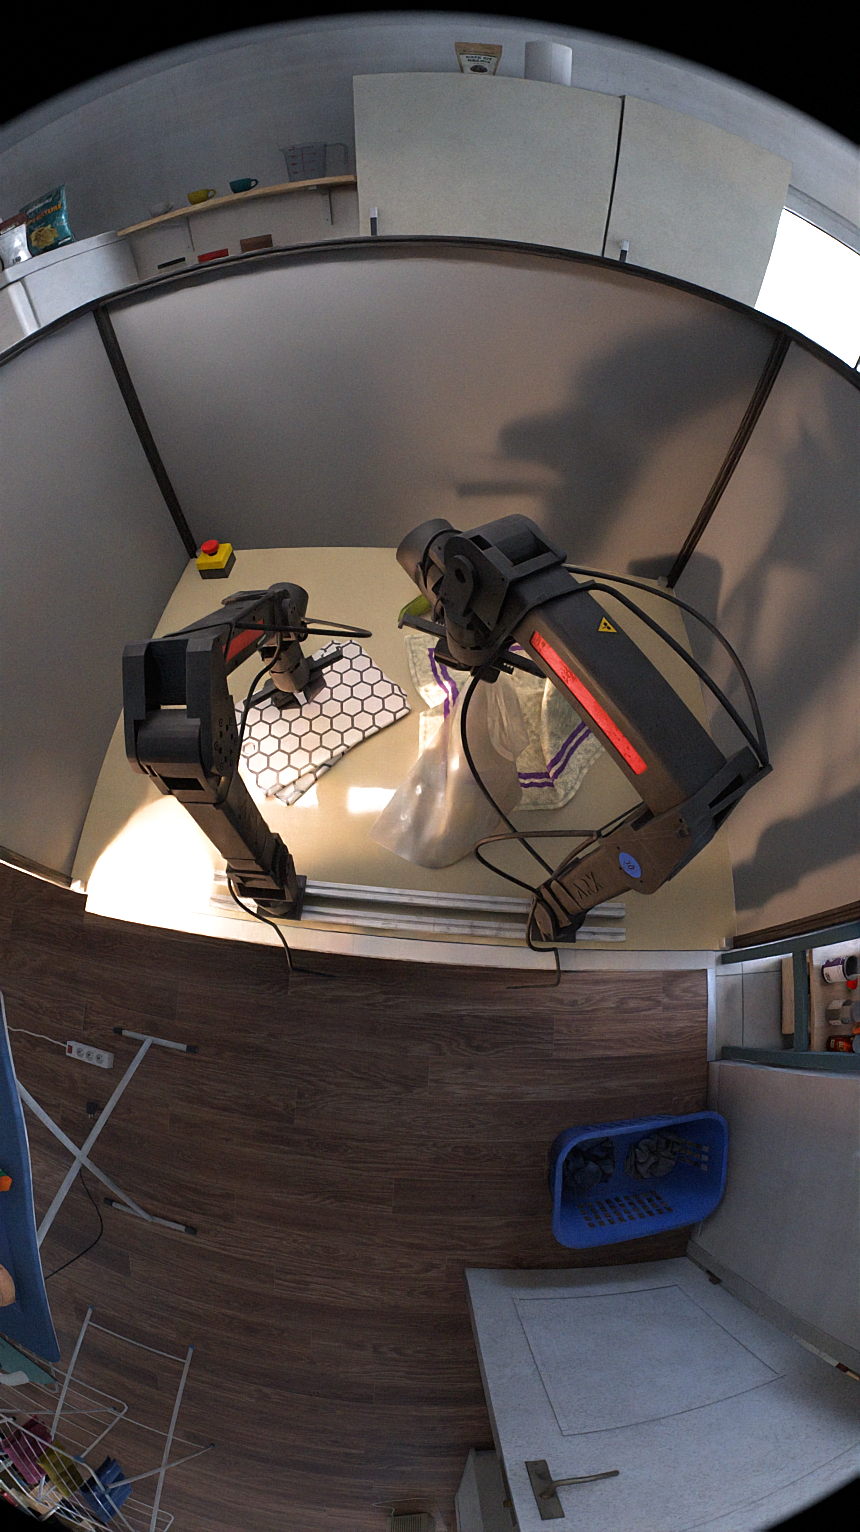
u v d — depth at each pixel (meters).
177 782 0.404
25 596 0.543
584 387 0.596
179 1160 1.289
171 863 0.751
